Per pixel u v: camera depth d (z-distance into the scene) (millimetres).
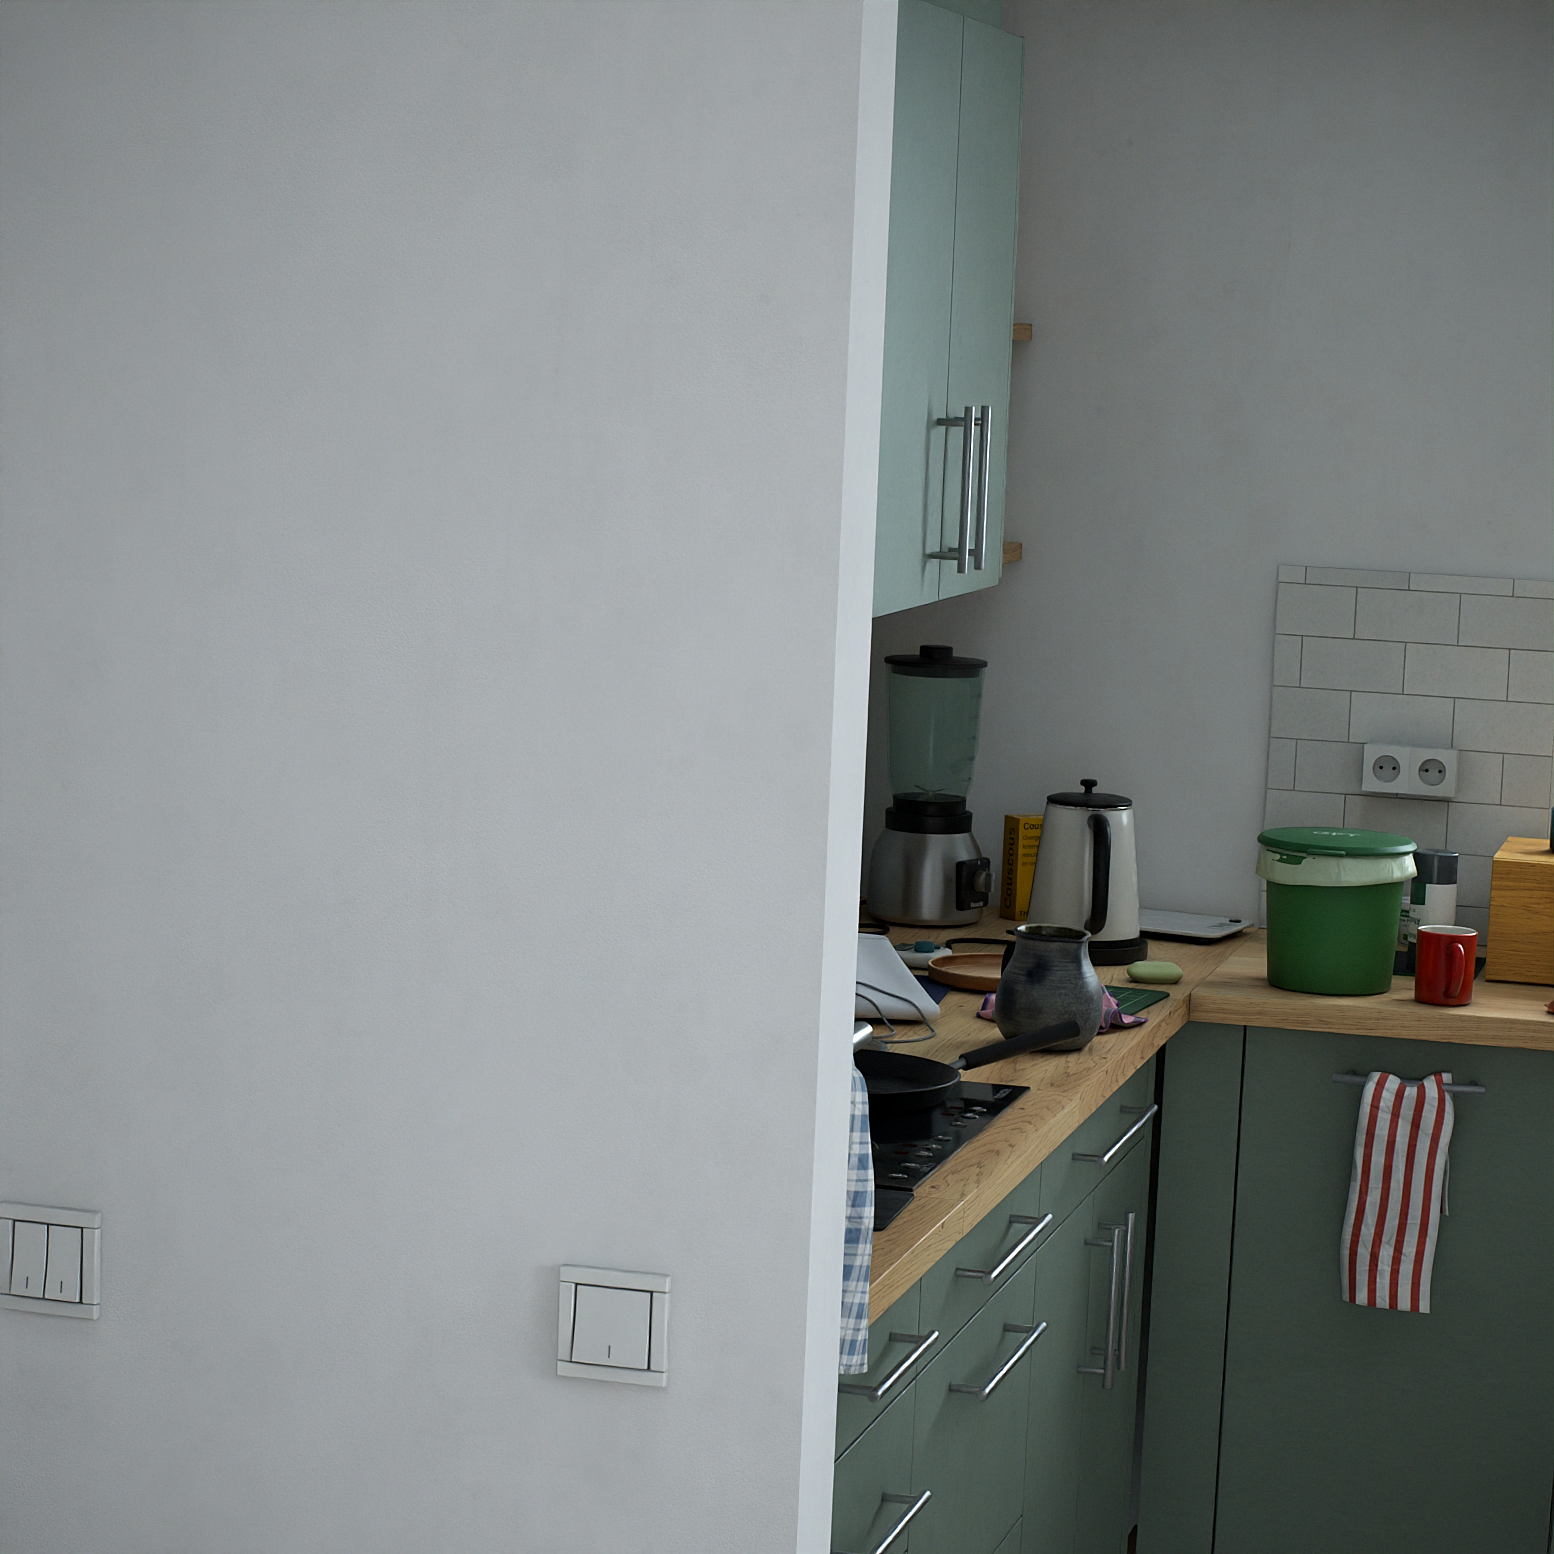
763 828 2810
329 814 2895
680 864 2829
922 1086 4545
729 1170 2843
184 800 2924
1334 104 5763
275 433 2876
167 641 2915
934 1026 4989
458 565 2850
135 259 2891
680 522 2804
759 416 2781
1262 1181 5359
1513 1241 5278
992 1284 4388
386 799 2882
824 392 2767
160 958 2942
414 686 2868
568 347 2812
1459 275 5741
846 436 2771
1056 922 5520
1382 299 5774
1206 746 5909
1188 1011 5319
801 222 2759
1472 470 5765
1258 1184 5361
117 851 2942
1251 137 5800
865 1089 3300
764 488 2785
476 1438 2915
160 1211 2963
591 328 2806
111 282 2898
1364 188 5764
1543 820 5779
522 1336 2897
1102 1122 4980
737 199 2769
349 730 2884
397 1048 2900
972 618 5982
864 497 2832
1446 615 5786
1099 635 5934
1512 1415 5302
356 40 2830
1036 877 5560
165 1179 2959
